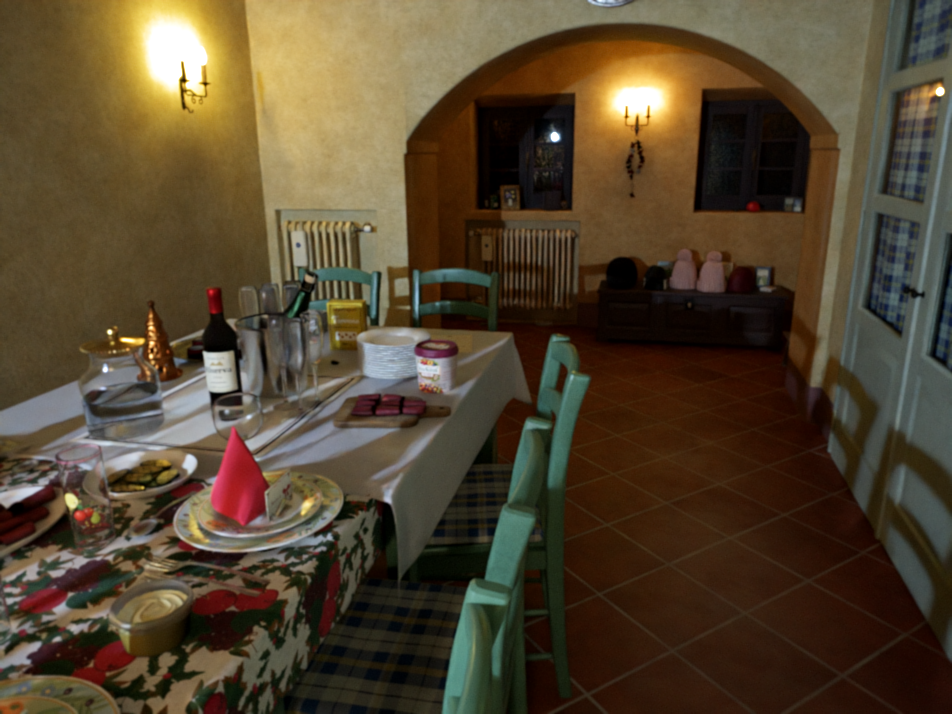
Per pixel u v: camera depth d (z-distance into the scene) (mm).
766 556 2397
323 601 1065
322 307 2988
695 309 4864
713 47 3415
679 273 4922
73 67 2580
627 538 2520
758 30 3125
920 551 2119
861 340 2814
